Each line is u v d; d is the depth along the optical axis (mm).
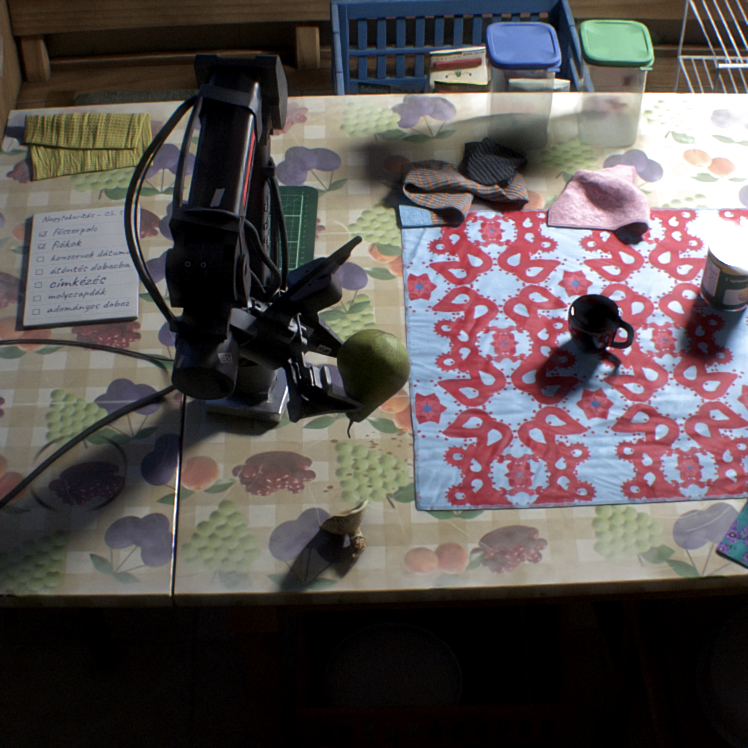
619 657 1996
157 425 1735
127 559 1610
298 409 1454
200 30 2637
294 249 1923
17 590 1581
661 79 2638
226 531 1635
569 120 2102
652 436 1721
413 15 2445
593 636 2404
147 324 1841
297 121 2100
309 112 2113
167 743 2274
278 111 1531
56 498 1664
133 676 2354
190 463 1698
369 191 2000
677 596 1725
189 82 2629
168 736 2282
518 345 1815
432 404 1754
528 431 1727
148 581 1591
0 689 2331
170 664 2370
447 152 2054
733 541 1619
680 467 1691
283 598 1587
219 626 2419
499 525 1640
